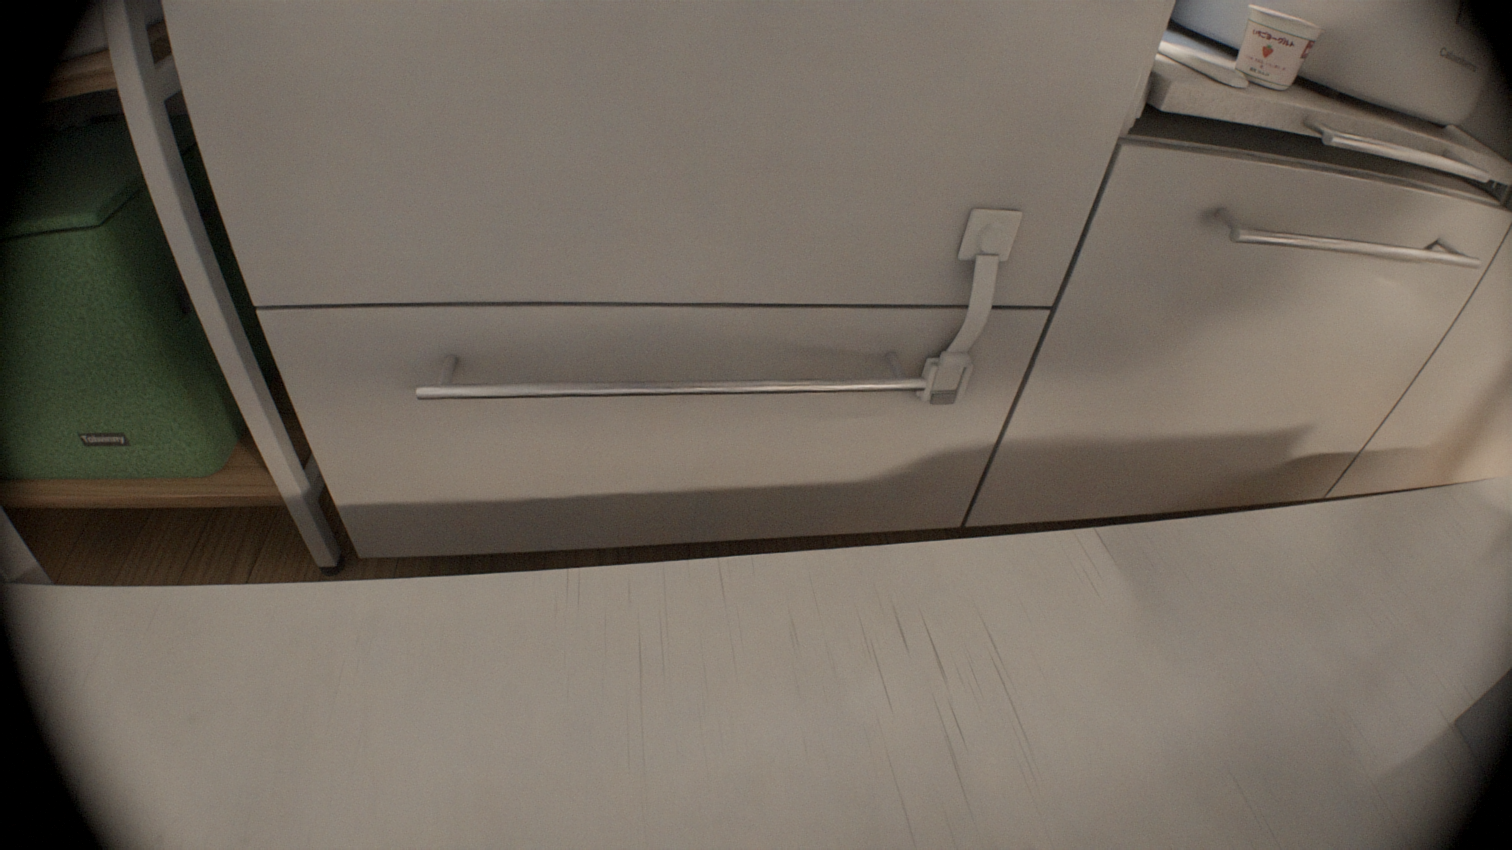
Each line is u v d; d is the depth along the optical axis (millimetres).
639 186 441
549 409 546
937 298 536
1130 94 450
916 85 427
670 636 419
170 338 527
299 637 385
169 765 316
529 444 566
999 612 458
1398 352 675
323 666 374
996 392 613
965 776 371
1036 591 474
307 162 393
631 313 501
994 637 443
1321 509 571
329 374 491
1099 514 765
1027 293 547
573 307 491
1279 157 521
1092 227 516
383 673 377
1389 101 513
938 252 509
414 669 382
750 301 511
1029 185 485
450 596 421
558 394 484
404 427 534
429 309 472
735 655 414
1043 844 346
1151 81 476
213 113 363
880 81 422
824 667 414
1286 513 562
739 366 548
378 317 469
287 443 578
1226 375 650
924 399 586
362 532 601
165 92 395
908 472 665
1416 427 775
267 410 544
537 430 558
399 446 545
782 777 362
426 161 407
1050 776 375
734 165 442
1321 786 376
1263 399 684
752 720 384
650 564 457
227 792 313
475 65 377
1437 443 810
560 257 464
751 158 441
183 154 537
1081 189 493
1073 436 670
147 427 548
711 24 385
